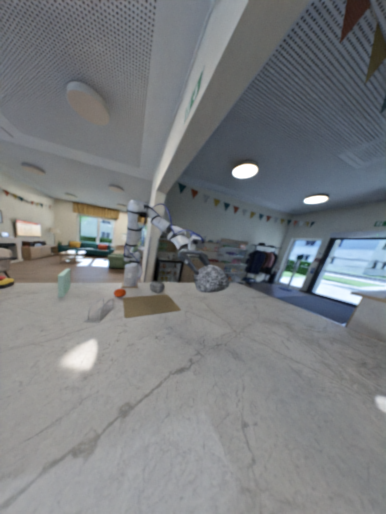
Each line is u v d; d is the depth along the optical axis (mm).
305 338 569
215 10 744
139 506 171
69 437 222
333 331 651
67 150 2333
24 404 257
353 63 955
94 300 699
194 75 978
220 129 1598
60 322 501
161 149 2051
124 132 1801
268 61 992
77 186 4060
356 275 3094
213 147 1895
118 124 1685
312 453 234
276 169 2228
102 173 3044
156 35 926
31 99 1483
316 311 2618
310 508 182
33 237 4822
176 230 627
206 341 485
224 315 691
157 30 903
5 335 414
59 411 253
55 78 1253
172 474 197
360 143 1580
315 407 307
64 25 926
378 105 1188
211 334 527
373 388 371
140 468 199
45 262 4201
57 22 917
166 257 3410
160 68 1099
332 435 261
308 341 550
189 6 800
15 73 1248
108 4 823
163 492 182
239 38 573
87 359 364
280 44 906
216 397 306
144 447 220
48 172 3302
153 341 456
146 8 826
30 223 4498
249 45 589
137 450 216
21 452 202
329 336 604
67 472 189
